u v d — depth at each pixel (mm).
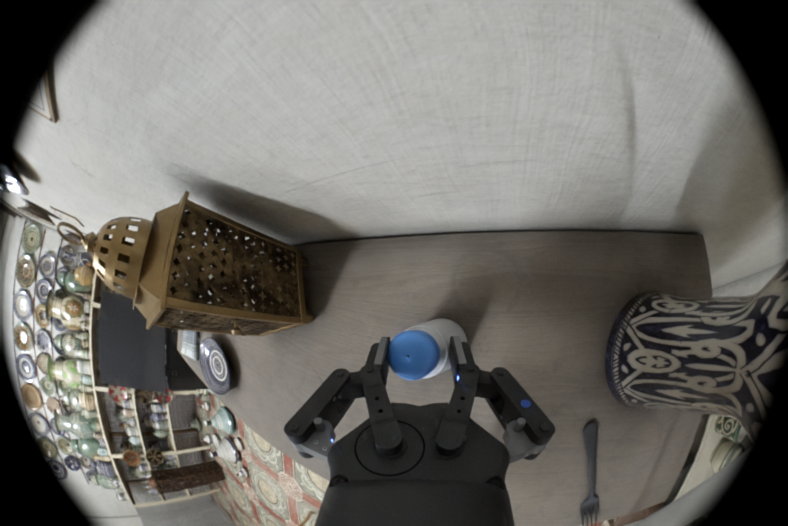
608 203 154
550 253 223
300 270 336
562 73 64
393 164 168
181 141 119
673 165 73
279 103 105
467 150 141
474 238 267
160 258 142
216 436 1637
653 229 164
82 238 71
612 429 132
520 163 142
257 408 348
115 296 651
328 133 135
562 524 100
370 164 170
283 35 60
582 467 131
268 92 95
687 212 104
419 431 88
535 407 88
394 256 306
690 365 51
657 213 134
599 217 183
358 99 107
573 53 50
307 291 356
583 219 196
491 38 60
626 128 74
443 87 94
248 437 1454
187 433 1792
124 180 147
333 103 109
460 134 127
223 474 1535
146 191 187
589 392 163
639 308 140
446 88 94
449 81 89
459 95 97
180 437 1655
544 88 77
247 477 1314
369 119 122
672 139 56
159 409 1299
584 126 90
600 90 62
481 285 250
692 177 66
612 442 124
